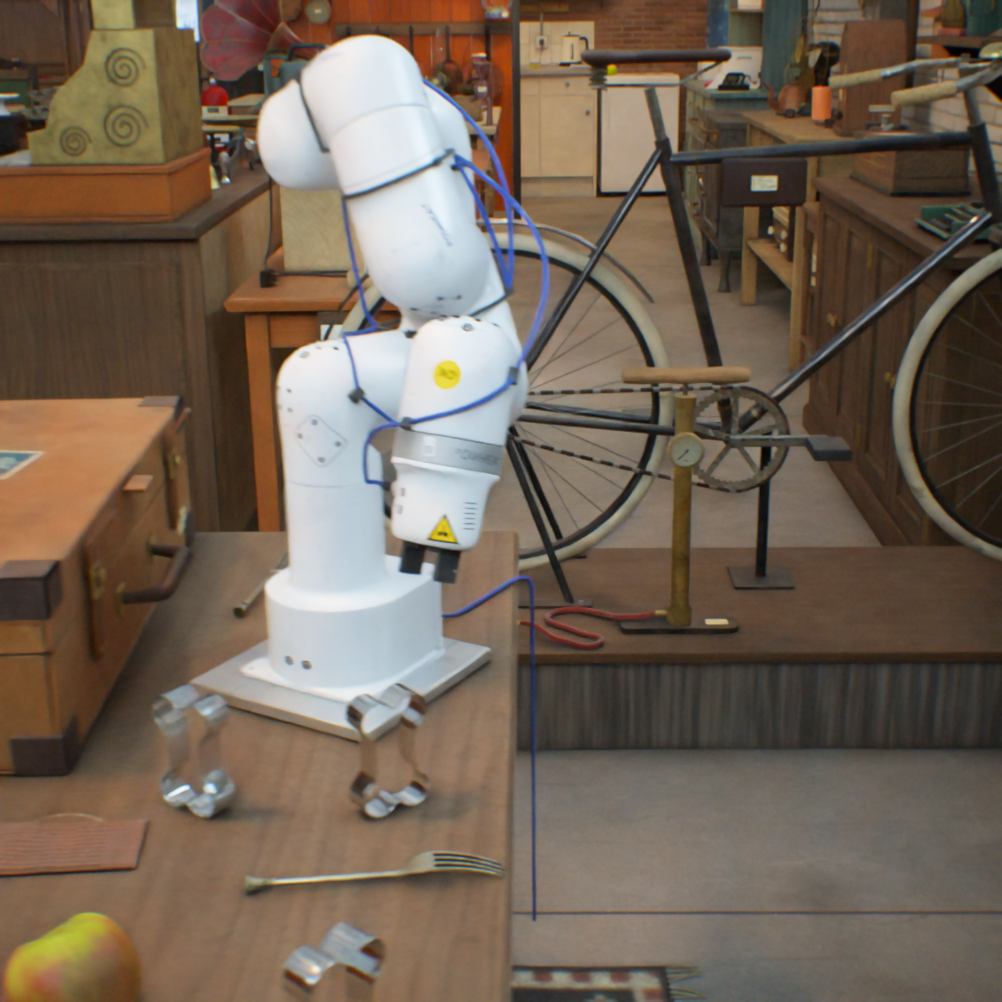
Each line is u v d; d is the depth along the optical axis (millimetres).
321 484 1205
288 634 1235
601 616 2878
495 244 1114
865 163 4473
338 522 1215
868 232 4009
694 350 6022
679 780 2672
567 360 5879
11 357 3320
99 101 3179
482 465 1041
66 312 3287
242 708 1241
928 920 2254
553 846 2466
